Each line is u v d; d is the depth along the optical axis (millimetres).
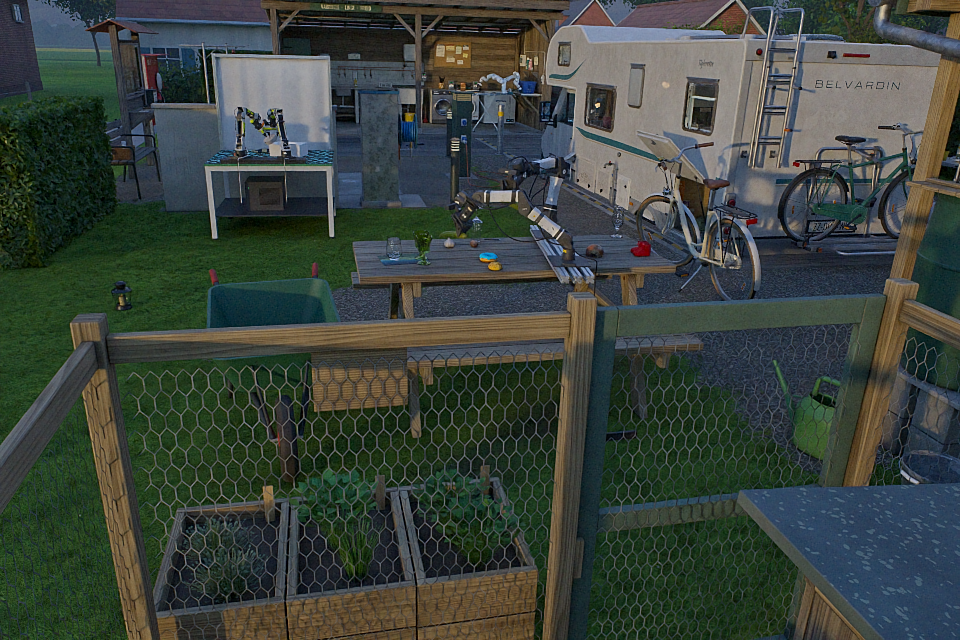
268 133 7166
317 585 1997
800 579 2136
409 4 16200
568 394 1695
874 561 761
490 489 2428
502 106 13220
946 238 3139
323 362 1568
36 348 4428
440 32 18608
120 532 1569
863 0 26578
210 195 6873
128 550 1588
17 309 5087
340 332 1535
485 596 1887
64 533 2790
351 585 2001
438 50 18701
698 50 7129
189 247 6761
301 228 7589
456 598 1982
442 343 1595
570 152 11276
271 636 1893
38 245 6026
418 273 3612
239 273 6035
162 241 6935
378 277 3549
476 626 2031
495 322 1605
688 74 7344
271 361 3134
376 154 8506
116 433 1490
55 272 5922
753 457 3450
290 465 2993
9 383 3991
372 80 18612
